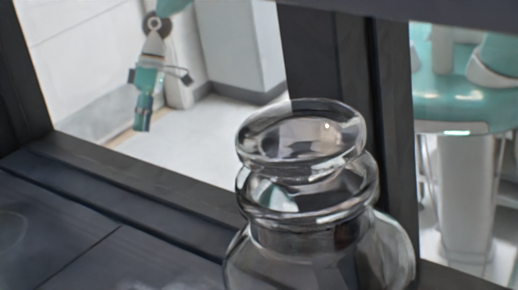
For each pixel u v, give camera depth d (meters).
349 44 0.378
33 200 0.637
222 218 0.563
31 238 0.590
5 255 0.576
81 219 0.603
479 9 0.165
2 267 0.563
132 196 0.615
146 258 0.548
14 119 0.698
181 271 0.529
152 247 0.558
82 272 0.545
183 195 0.597
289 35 0.386
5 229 0.606
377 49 0.392
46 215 0.615
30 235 0.594
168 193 0.603
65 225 0.599
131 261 0.547
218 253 0.536
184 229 0.566
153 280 0.525
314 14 0.369
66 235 0.587
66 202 0.627
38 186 0.664
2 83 0.680
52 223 0.604
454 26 0.171
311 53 0.383
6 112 0.695
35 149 0.698
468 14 0.167
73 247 0.572
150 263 0.542
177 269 0.532
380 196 0.440
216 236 0.553
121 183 0.626
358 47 0.386
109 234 0.581
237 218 0.561
